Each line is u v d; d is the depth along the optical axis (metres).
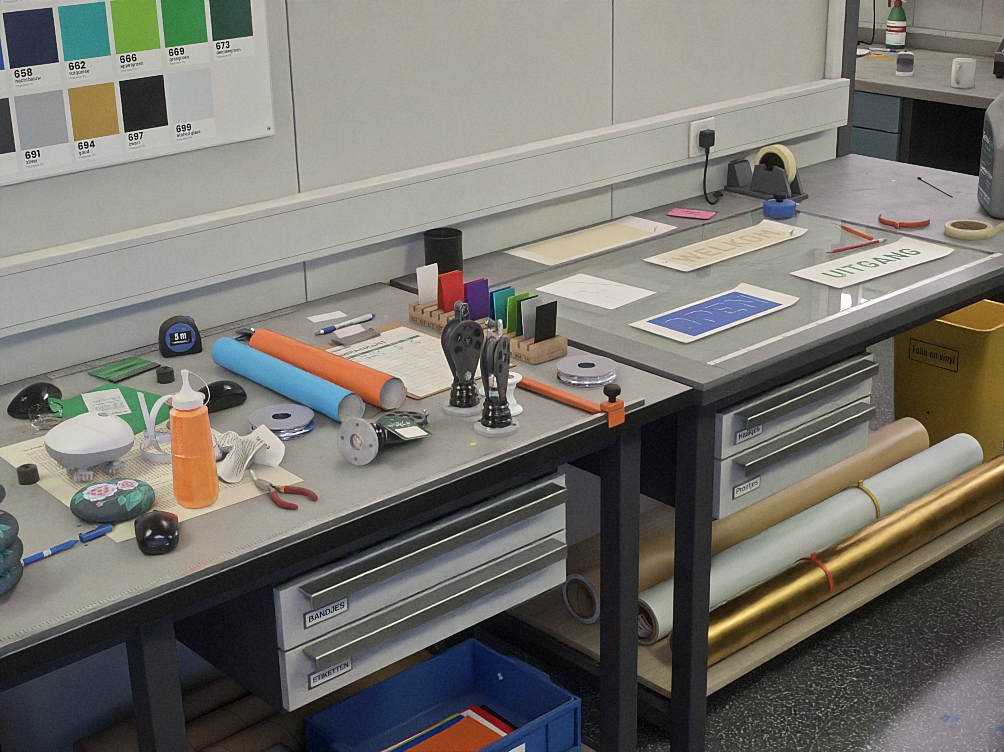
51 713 2.865
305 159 2.937
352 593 2.221
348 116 2.980
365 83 2.987
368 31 2.960
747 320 2.857
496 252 3.315
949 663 3.402
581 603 3.271
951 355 4.136
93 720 2.934
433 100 3.114
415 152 3.117
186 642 2.391
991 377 4.137
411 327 2.850
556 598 3.348
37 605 1.896
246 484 2.216
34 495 2.198
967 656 3.428
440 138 3.152
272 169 2.891
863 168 3.976
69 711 2.891
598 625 3.236
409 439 2.334
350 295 3.050
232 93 2.780
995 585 3.729
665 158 3.555
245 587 2.094
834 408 2.961
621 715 2.743
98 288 2.641
